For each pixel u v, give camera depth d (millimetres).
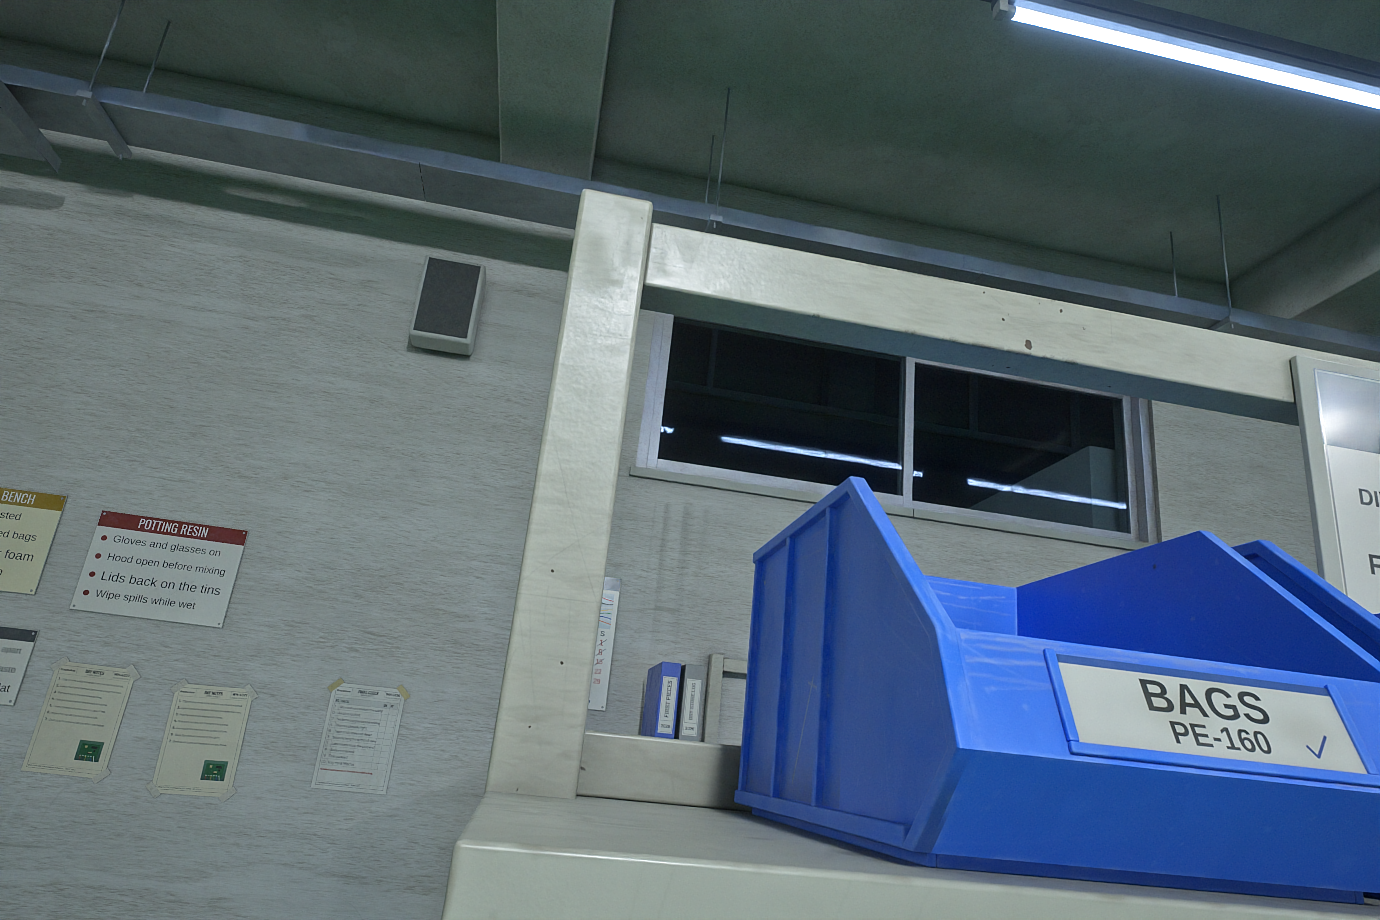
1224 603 330
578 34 2403
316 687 2641
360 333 2990
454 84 3067
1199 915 220
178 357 2852
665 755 431
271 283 2983
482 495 2906
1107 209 3371
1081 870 245
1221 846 239
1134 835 235
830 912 204
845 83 2887
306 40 2937
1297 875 247
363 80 3092
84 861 2405
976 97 2890
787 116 3059
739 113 3068
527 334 3104
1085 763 221
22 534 2609
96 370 2792
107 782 2469
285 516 2769
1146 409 3534
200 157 2762
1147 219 3406
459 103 3157
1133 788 227
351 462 2857
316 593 2719
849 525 330
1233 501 3456
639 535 2966
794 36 2723
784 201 3474
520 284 3155
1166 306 3068
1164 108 2857
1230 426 3560
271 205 3065
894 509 3152
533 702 400
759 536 3045
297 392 2891
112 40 3024
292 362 2917
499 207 2864
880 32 2677
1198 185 3193
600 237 477
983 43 2679
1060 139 3037
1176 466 3454
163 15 2892
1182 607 351
